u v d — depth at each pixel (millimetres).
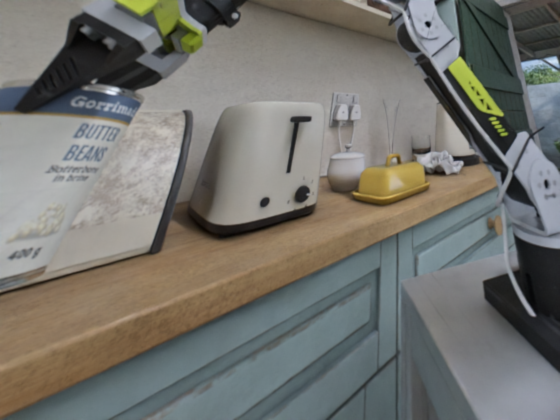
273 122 433
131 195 324
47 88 163
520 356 238
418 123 1182
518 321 267
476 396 205
